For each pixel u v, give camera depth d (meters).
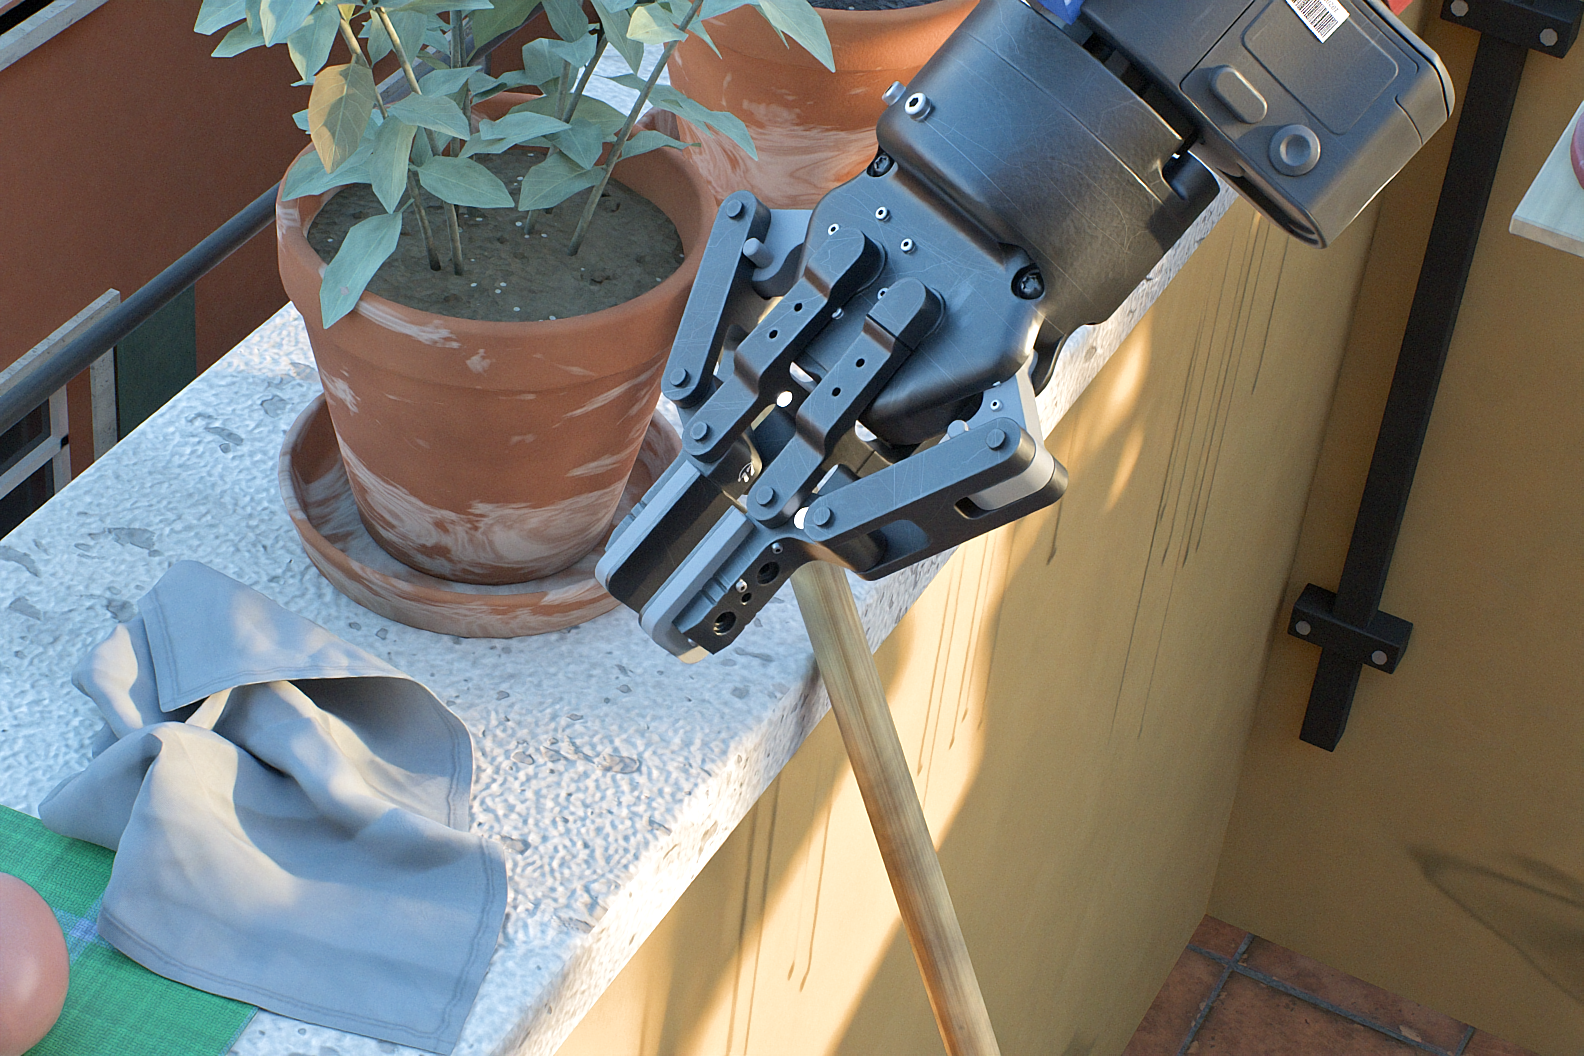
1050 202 0.735
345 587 1.309
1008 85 0.737
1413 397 2.308
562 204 1.306
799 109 1.460
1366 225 2.246
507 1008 1.147
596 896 1.196
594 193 1.262
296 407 1.416
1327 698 2.493
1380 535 2.386
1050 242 0.737
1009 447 0.724
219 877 1.160
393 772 1.235
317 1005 1.137
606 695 1.286
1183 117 0.752
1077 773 2.011
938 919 1.359
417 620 1.300
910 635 1.530
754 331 0.775
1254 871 2.669
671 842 1.229
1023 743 1.839
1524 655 2.422
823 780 1.483
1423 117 0.747
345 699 1.263
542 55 1.313
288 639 1.231
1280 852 2.644
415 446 1.258
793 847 1.478
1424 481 2.381
